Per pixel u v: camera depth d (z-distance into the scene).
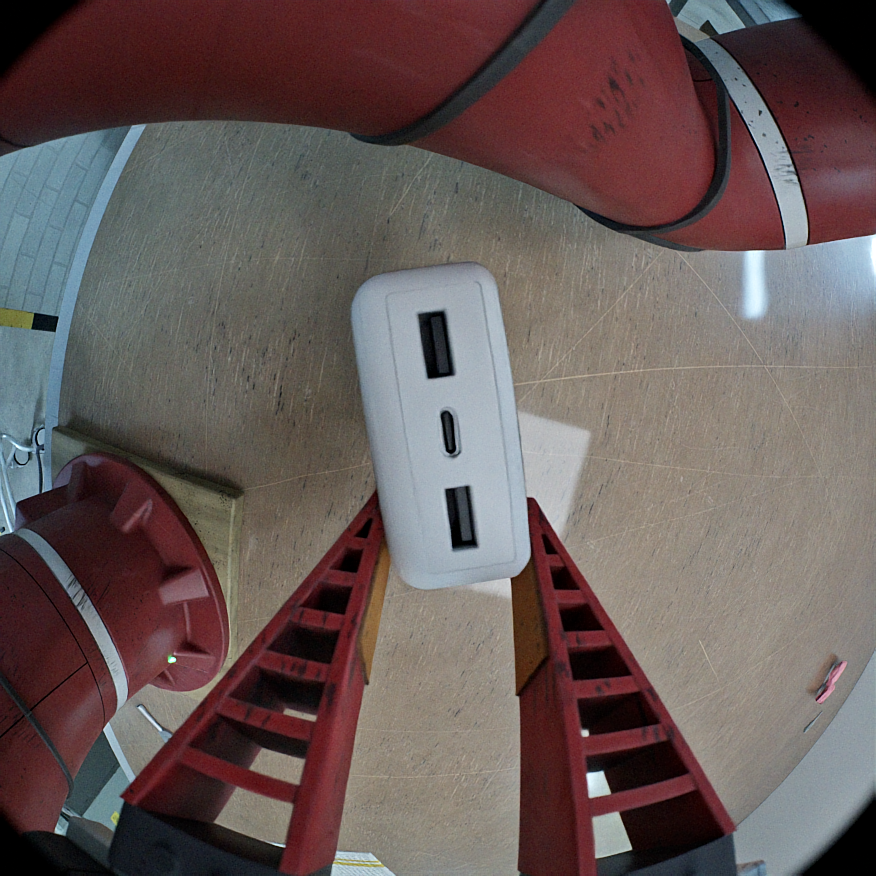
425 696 0.243
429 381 0.068
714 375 0.214
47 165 0.443
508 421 0.069
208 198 0.200
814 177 0.053
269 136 0.194
